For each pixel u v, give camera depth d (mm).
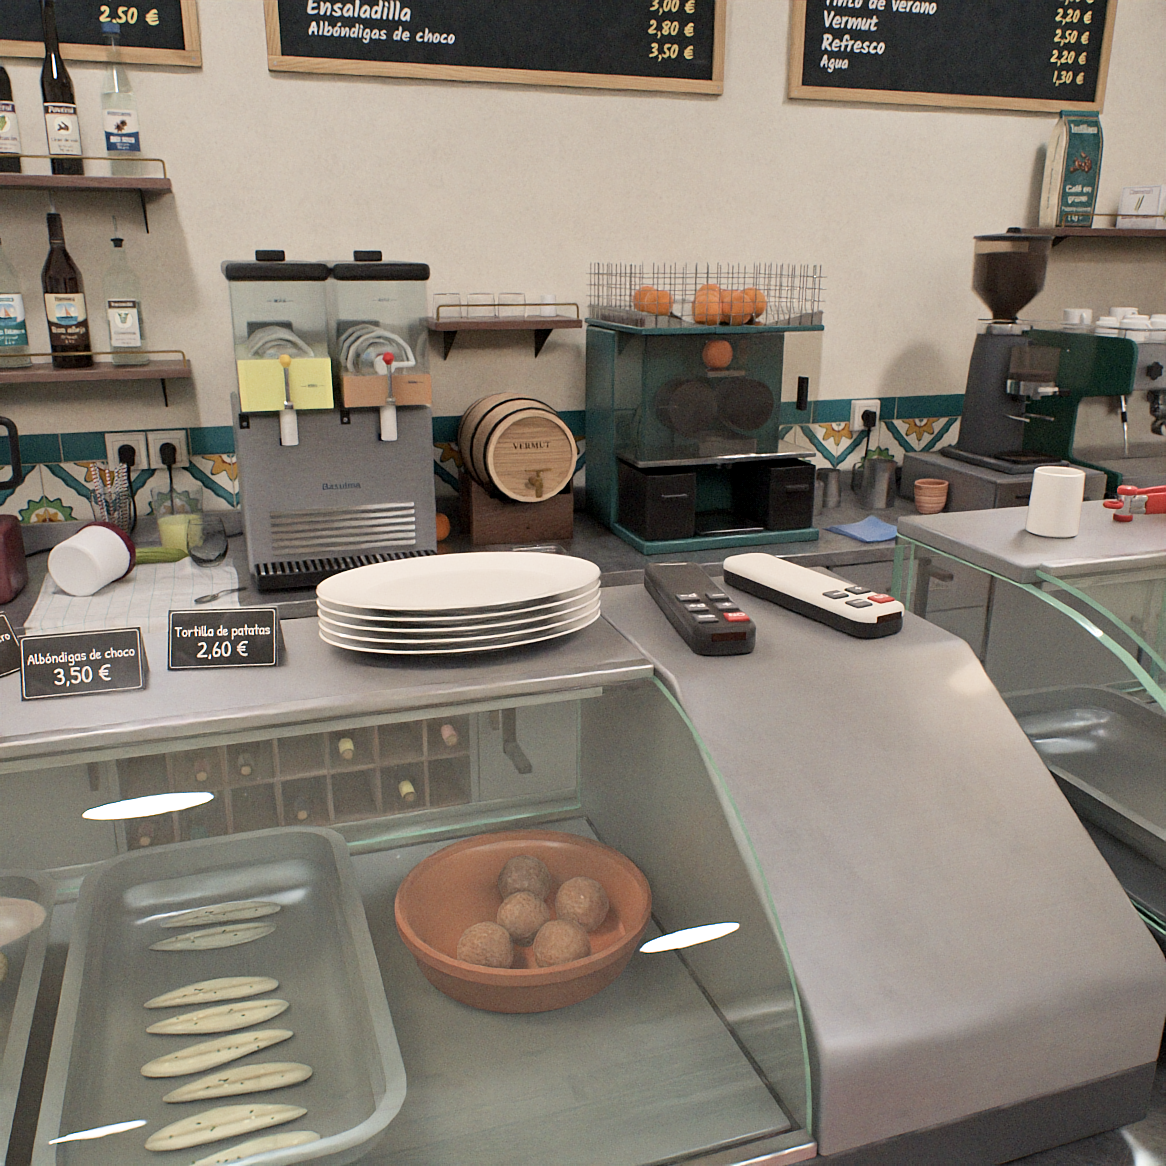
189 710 658
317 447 2278
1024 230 3141
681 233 2868
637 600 867
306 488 2295
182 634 722
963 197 3107
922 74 2950
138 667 688
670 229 2856
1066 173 3038
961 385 3284
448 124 2606
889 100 2931
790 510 2647
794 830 649
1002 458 2875
